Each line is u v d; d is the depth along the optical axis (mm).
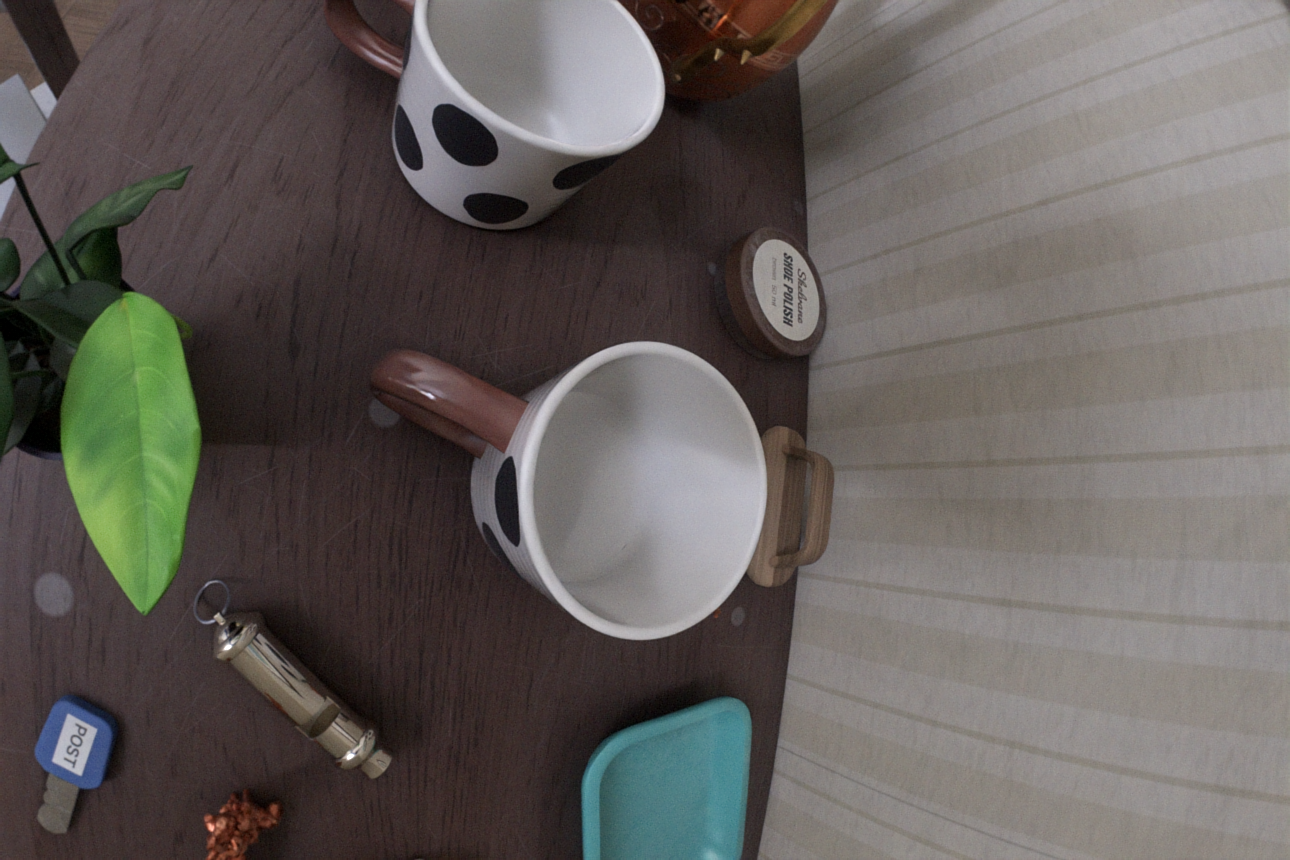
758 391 276
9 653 82
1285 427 100
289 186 145
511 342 194
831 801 236
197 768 114
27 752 79
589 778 176
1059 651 163
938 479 228
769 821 265
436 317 177
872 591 248
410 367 131
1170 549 134
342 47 153
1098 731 140
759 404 276
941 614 213
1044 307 190
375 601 158
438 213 178
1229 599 110
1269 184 101
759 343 254
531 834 180
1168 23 124
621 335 225
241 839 100
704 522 187
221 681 124
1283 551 96
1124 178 156
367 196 162
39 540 94
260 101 137
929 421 237
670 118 254
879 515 254
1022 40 193
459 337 182
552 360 204
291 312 147
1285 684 85
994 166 213
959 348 227
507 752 179
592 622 129
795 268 266
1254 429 111
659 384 177
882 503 253
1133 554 146
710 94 233
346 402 157
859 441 272
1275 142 95
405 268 171
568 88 187
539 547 122
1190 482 131
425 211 175
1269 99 93
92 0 480
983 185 219
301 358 148
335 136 154
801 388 300
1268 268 105
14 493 89
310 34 145
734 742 229
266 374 141
